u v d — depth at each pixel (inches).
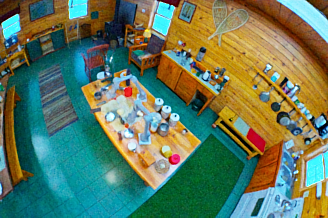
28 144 51.23
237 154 110.14
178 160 53.63
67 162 61.77
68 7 101.81
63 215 37.76
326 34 12.29
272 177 69.54
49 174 49.80
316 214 21.77
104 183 64.55
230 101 117.75
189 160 93.98
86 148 73.90
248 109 108.03
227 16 79.88
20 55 75.82
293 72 67.61
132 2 134.91
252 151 108.85
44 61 103.43
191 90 114.95
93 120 88.85
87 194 55.28
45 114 72.37
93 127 85.46
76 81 104.92
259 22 68.29
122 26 171.93
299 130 76.06
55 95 86.46
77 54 129.72
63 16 103.88
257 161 110.93
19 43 63.59
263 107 96.87
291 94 71.15
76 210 44.88
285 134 89.79
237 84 105.19
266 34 69.53
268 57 76.80
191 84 111.70
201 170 91.12
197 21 99.77
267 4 37.74
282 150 83.42
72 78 105.23
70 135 73.98
